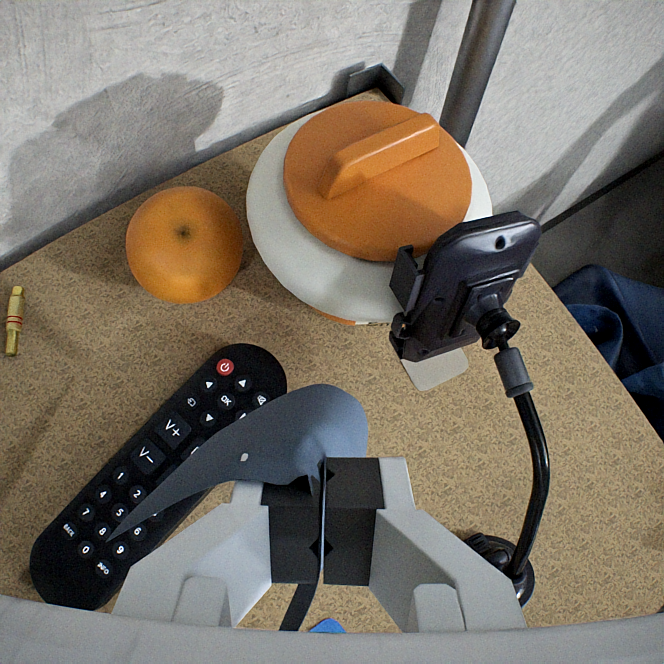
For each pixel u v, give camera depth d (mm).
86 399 310
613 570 295
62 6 226
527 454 318
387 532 80
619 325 1155
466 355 338
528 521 227
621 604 288
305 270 249
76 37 247
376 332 339
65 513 268
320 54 372
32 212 333
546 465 213
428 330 242
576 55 600
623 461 320
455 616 61
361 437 164
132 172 364
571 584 291
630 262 1407
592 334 1277
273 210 255
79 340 323
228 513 80
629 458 321
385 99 412
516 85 586
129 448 283
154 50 286
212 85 339
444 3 392
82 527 265
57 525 264
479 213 264
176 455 283
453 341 257
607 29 580
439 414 323
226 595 65
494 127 655
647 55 729
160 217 282
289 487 87
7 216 321
